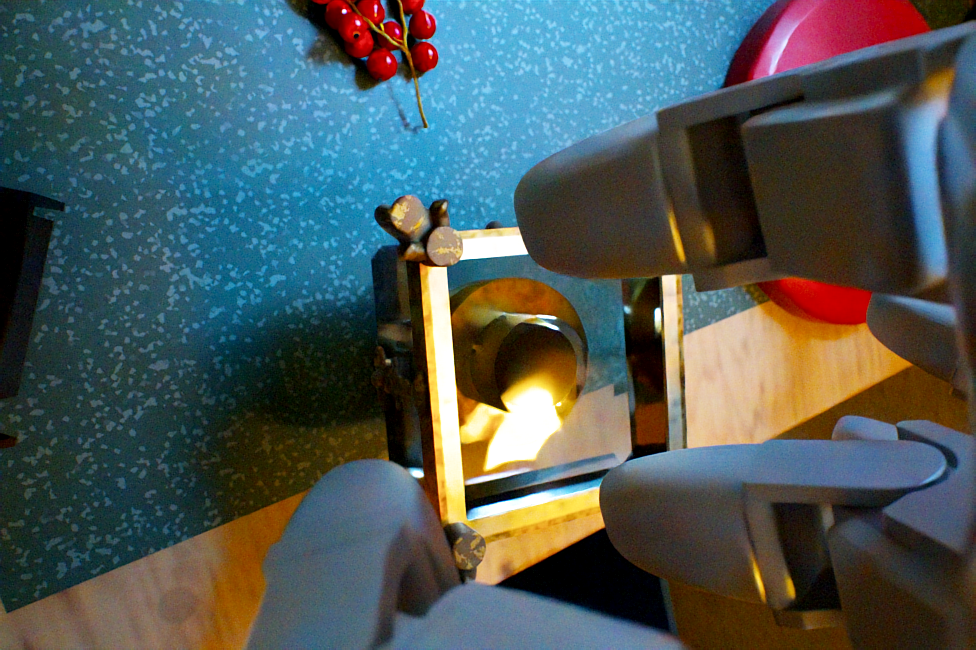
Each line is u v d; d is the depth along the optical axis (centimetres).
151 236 23.9
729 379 36.8
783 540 12.0
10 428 22.4
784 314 38.3
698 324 35.5
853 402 68.0
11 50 21.7
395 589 6.8
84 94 22.7
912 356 23.5
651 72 33.0
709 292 35.7
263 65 25.1
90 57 22.7
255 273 25.5
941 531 9.4
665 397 23.8
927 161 7.4
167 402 24.5
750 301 37.0
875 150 7.4
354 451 27.7
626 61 32.3
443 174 28.6
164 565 24.9
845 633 77.2
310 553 7.3
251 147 25.2
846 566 10.4
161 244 24.1
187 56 24.0
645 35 32.7
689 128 10.4
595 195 11.3
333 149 26.5
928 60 7.1
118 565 24.2
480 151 29.3
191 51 24.1
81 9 22.5
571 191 11.6
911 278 7.6
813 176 8.3
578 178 11.4
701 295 35.5
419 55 26.9
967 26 8.1
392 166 27.6
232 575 26.0
